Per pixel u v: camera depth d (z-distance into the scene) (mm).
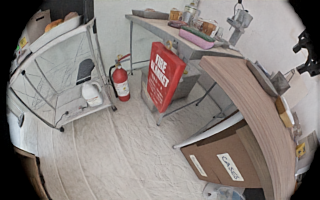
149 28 296
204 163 453
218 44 248
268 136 90
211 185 520
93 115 688
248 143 154
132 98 883
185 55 211
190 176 581
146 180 511
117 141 628
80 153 470
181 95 956
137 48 879
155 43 245
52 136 405
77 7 181
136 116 790
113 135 648
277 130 108
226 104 955
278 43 230
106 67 848
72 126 561
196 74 755
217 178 369
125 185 451
